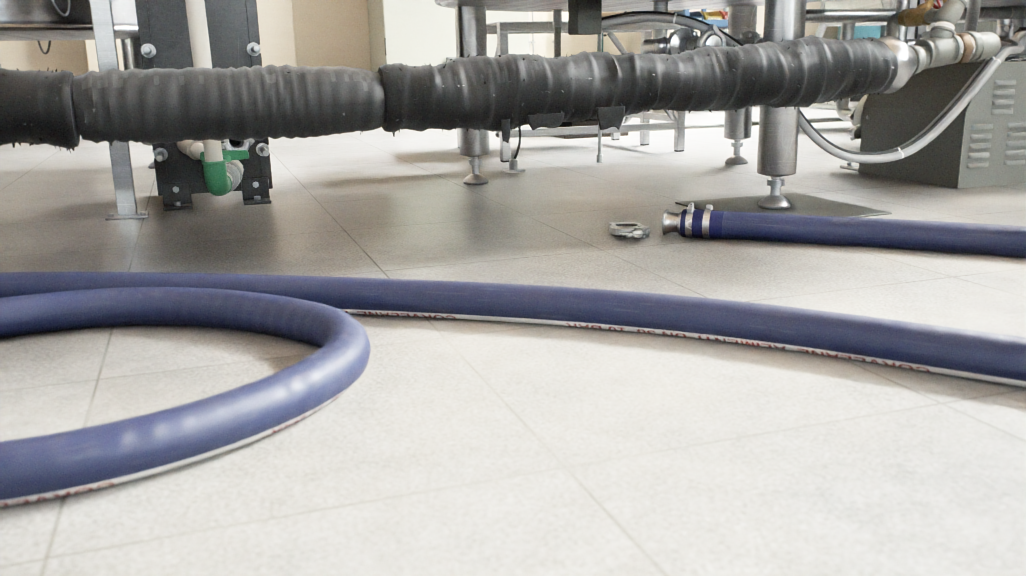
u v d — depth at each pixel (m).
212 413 0.799
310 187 2.525
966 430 0.839
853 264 1.489
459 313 1.204
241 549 0.661
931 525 0.675
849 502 0.711
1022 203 2.020
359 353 0.971
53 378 1.031
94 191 2.530
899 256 1.539
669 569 0.624
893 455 0.791
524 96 1.562
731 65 1.685
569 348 1.095
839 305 1.254
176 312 1.198
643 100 1.652
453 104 1.525
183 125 1.407
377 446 0.831
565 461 0.792
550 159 3.078
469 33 2.406
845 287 1.347
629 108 1.656
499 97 1.547
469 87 1.531
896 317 1.193
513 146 3.545
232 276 1.281
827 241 1.624
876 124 2.496
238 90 1.413
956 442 0.815
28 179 2.821
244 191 2.267
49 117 1.334
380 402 0.936
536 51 5.487
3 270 1.579
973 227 1.526
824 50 1.746
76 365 1.074
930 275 1.407
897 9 2.455
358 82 1.478
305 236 1.826
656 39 2.175
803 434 0.837
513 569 0.627
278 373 0.876
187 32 2.152
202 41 1.629
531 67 1.564
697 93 1.676
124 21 2.424
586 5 2.057
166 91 1.383
